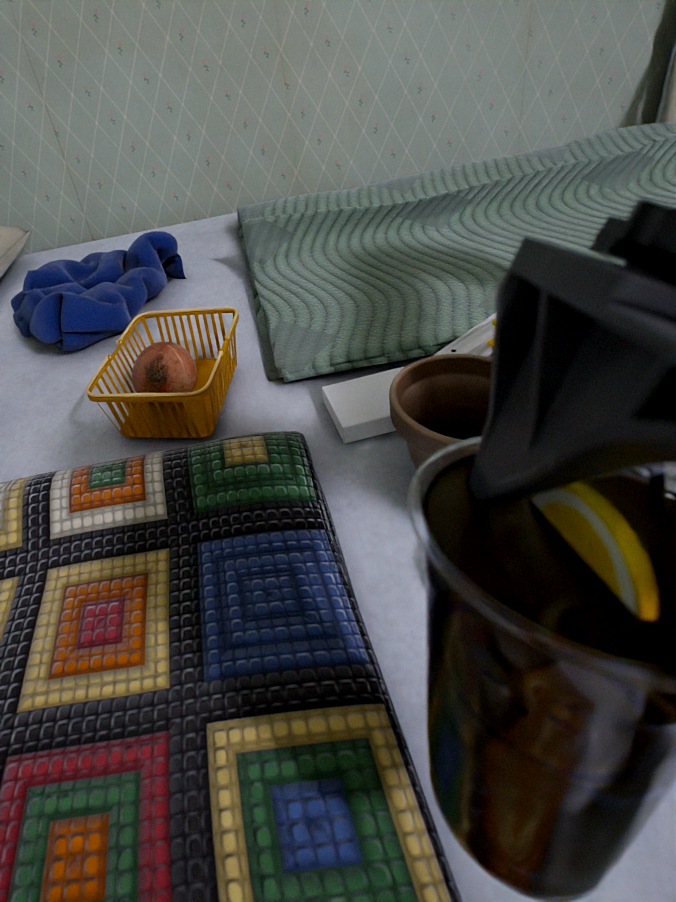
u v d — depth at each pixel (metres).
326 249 0.863
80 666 0.367
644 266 0.137
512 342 0.160
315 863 0.261
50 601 0.414
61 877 0.276
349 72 1.144
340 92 1.164
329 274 0.795
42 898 0.270
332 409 0.544
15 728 0.340
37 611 0.408
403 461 0.494
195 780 0.300
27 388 0.729
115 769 0.312
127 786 0.304
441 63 1.142
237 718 0.321
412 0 1.078
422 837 0.267
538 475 0.138
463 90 1.173
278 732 0.310
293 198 1.032
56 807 0.302
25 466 0.591
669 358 0.089
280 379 0.637
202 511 0.445
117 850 0.281
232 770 0.300
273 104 1.171
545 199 0.858
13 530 0.456
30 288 0.836
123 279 0.827
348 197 1.010
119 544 0.442
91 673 0.362
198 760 0.308
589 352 0.134
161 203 1.278
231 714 0.324
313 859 0.262
